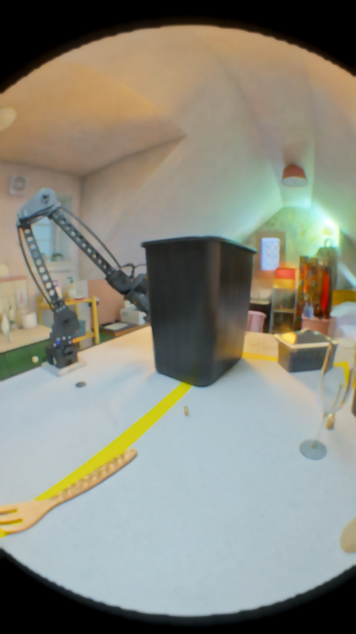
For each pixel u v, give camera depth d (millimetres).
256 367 710
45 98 481
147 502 240
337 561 80
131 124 969
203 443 374
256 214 3160
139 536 181
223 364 633
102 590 70
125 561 136
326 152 1351
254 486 267
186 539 181
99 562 124
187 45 403
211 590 95
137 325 2226
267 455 331
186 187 1685
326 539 136
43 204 500
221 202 2251
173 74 621
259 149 1648
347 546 98
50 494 215
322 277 3460
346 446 311
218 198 2138
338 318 2477
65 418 412
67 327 629
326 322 2827
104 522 194
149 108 823
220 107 996
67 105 627
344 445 315
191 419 448
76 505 211
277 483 266
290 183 2066
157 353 636
